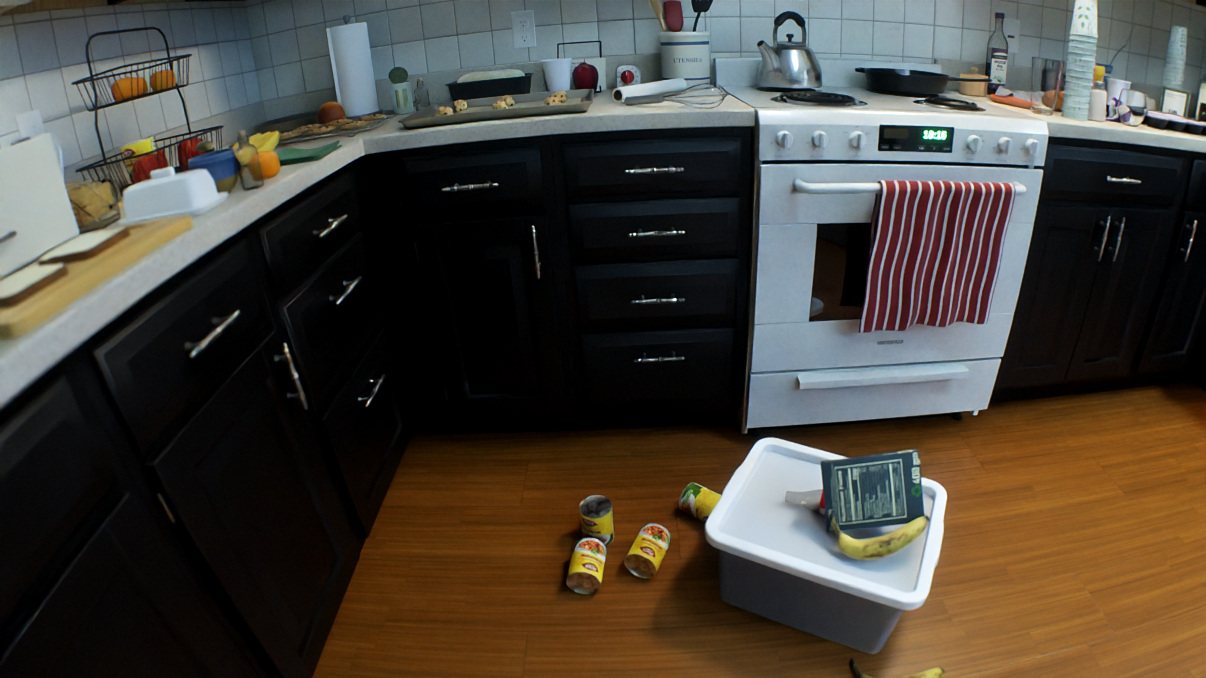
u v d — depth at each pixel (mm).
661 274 1473
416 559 1386
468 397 1657
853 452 1621
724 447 1695
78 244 641
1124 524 1220
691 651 1127
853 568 1029
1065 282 1444
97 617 516
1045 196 1338
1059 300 1471
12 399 454
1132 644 932
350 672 1101
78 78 1040
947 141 1246
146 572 603
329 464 1169
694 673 1081
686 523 1448
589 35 1761
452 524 1489
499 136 1308
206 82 1533
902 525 1107
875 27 1706
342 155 1208
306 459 1043
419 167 1359
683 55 1619
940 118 1235
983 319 1385
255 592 830
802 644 1111
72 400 527
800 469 1286
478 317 1540
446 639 1180
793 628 1148
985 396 1575
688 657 1115
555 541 1424
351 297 1279
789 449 1317
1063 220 1359
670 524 1449
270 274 976
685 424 1798
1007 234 1341
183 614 657
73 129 1045
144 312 658
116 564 556
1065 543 1213
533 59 1799
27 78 893
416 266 1495
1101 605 1038
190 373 734
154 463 647
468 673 1106
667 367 1595
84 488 525
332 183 1210
